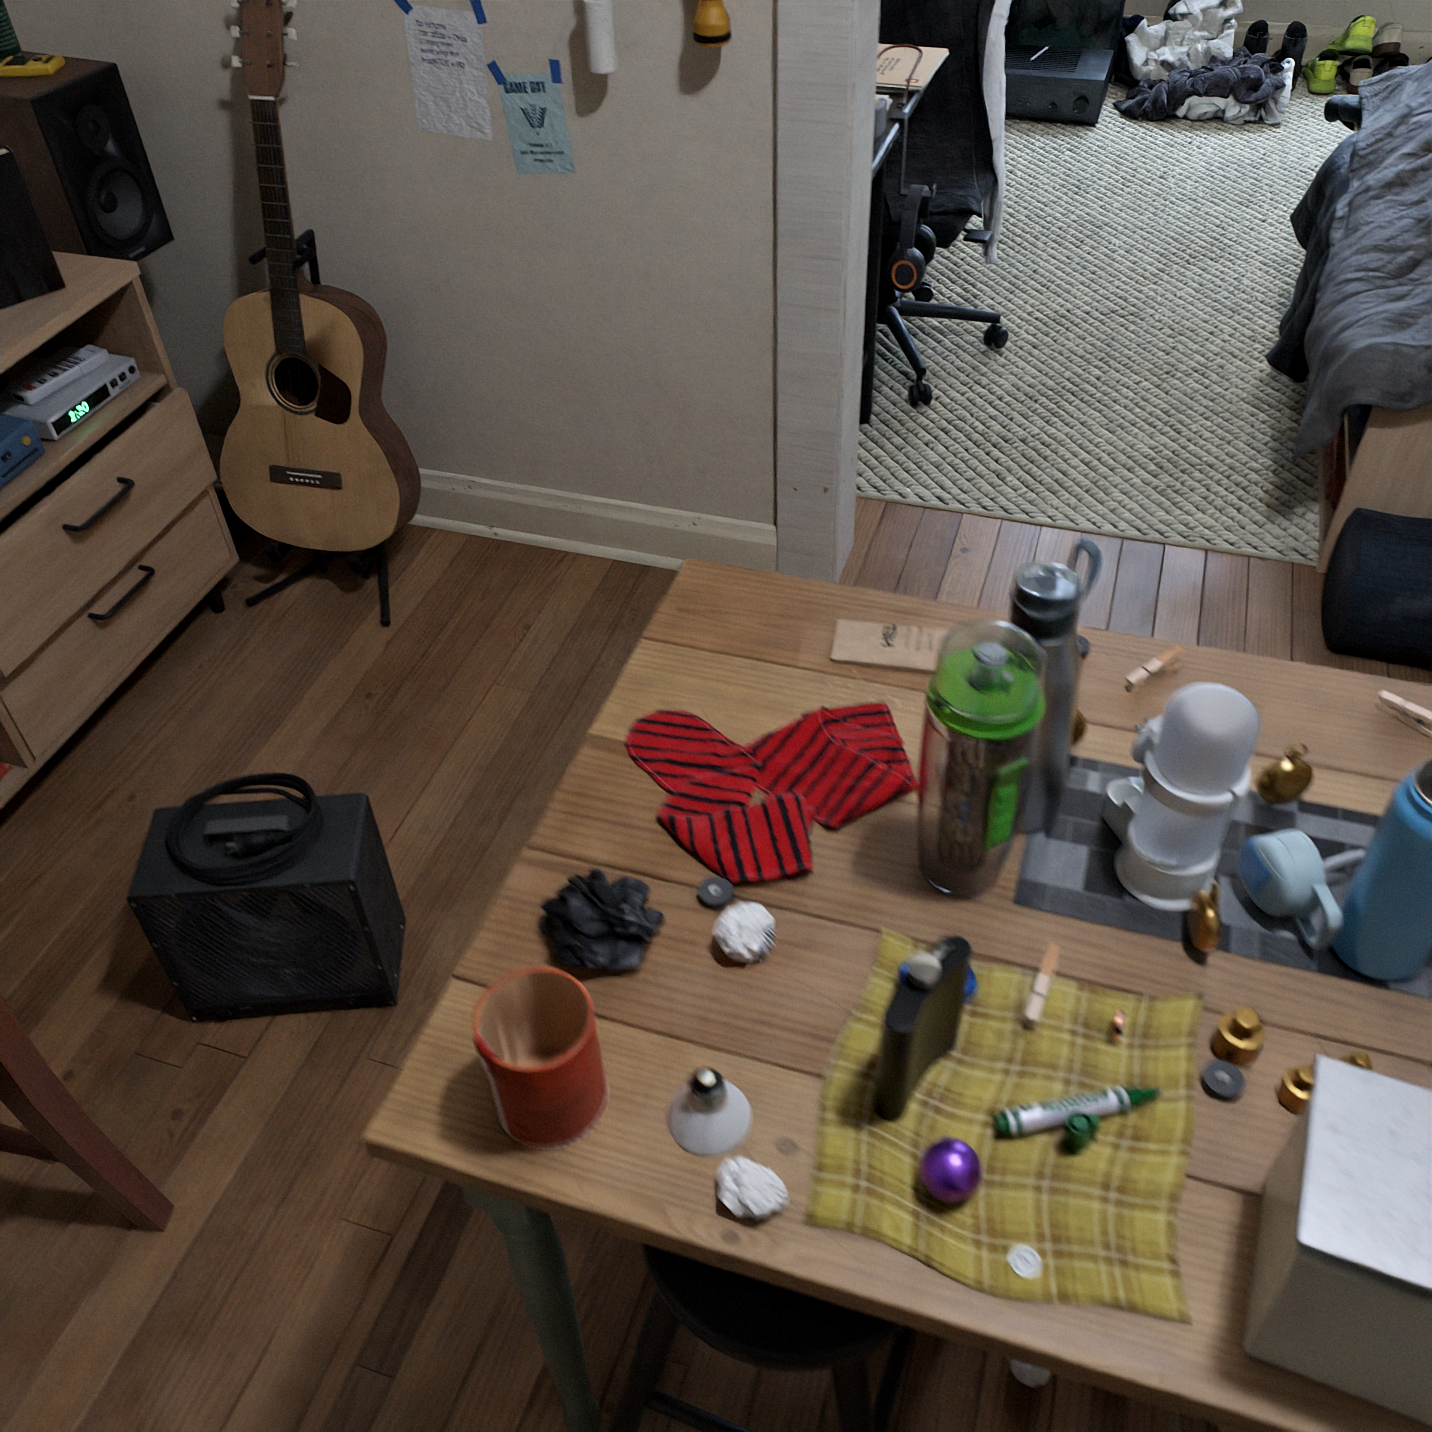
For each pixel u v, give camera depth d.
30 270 2.048
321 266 2.493
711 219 2.175
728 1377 1.537
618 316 2.357
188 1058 1.884
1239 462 2.886
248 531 2.806
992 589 2.590
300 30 2.182
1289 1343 0.807
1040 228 3.787
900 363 3.249
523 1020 0.980
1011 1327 0.856
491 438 2.644
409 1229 1.682
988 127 2.908
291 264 2.292
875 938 1.086
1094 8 4.443
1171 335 3.306
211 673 2.495
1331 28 4.624
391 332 2.545
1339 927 1.022
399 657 2.509
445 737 2.343
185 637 2.578
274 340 2.376
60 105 2.122
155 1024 1.924
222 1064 1.871
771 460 2.462
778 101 1.990
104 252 2.275
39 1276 1.656
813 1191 0.926
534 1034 0.997
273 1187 1.732
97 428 2.164
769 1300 1.161
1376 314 2.392
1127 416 3.034
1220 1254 0.885
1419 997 1.025
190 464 2.342
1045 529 2.728
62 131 2.138
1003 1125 0.942
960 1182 0.891
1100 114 4.414
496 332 2.466
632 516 2.642
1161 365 3.197
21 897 2.110
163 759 2.329
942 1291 0.874
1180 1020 1.015
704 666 1.342
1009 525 2.743
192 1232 1.691
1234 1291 0.867
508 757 2.300
